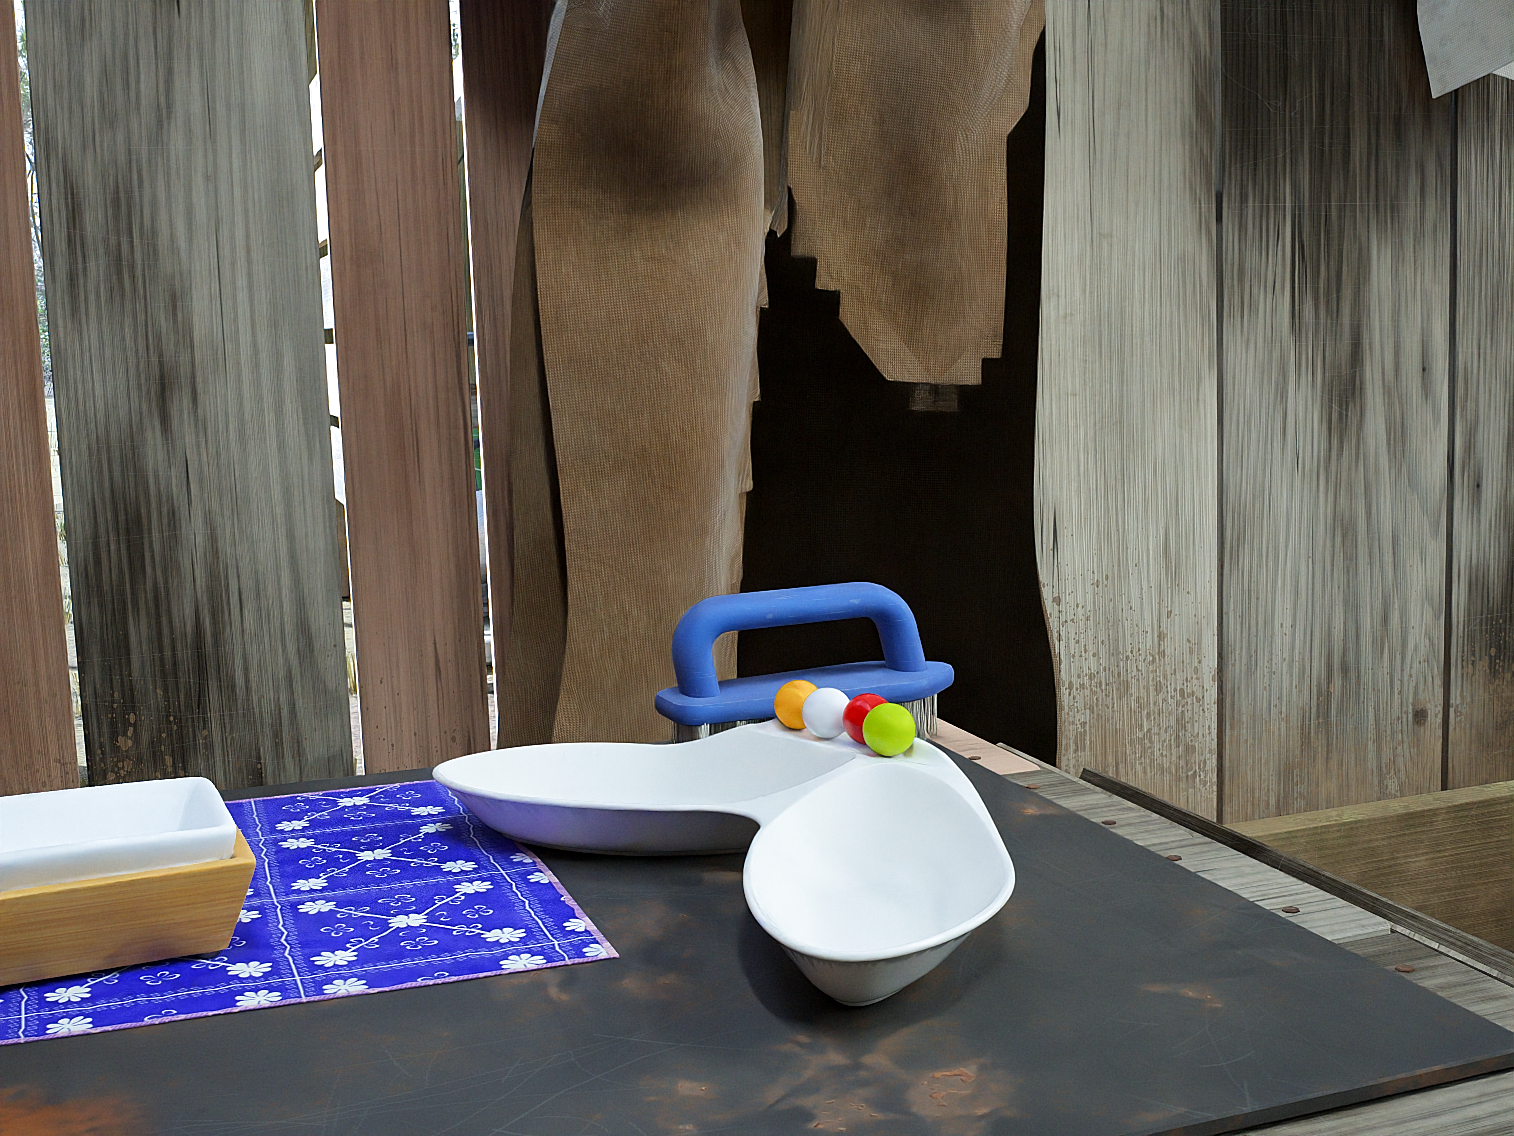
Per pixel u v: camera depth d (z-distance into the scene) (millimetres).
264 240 1168
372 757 1231
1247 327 1424
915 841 680
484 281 1219
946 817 669
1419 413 1491
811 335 1237
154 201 1142
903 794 690
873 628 1283
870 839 687
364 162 1182
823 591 899
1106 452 1395
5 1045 555
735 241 1156
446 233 1205
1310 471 1461
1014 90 1264
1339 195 1439
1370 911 735
